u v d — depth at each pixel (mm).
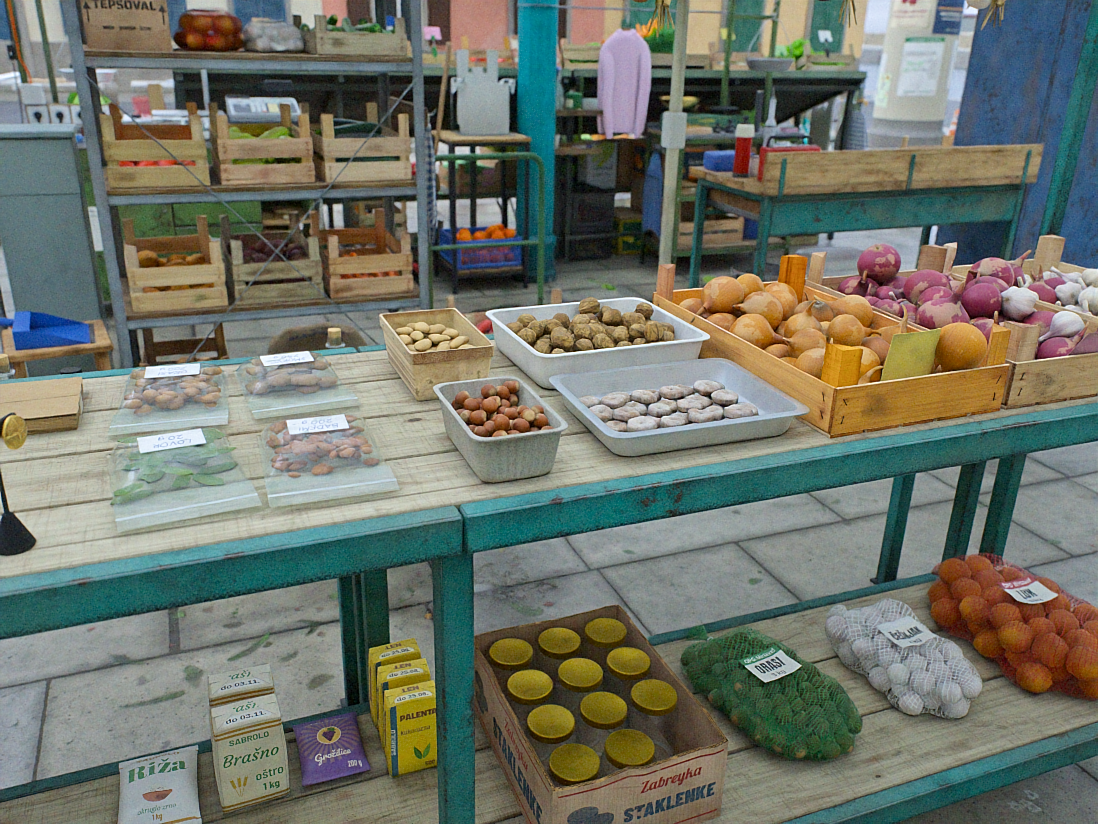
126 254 2998
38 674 2180
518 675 1586
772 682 1687
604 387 1328
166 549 930
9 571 887
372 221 5607
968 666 1762
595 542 2796
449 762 1162
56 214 3154
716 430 1176
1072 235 4575
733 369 1361
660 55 5878
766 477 1150
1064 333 1464
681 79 3650
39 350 2917
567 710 1507
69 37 2715
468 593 1082
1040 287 1724
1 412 1180
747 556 2743
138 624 2366
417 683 1577
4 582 870
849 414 1223
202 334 4554
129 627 2353
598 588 2565
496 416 1100
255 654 2263
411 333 1404
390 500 1036
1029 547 2838
